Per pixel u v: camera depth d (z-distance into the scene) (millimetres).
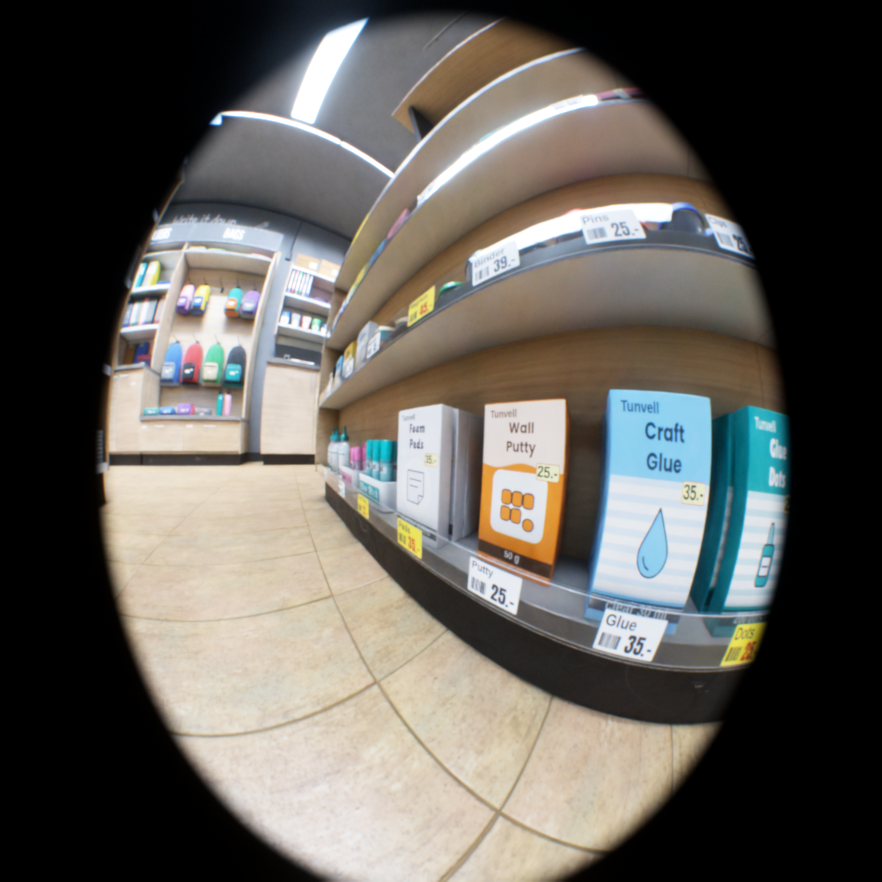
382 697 136
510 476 174
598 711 87
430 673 173
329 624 210
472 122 163
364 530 440
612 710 75
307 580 281
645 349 120
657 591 63
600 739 59
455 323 219
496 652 184
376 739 93
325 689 123
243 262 945
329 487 721
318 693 115
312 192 1174
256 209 862
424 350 295
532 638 155
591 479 176
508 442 176
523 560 162
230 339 1146
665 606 55
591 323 157
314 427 1794
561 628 107
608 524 95
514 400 246
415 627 241
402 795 51
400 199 383
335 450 616
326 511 639
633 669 74
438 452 212
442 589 250
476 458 265
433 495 218
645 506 77
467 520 255
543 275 123
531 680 148
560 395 201
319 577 300
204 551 191
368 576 341
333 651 172
